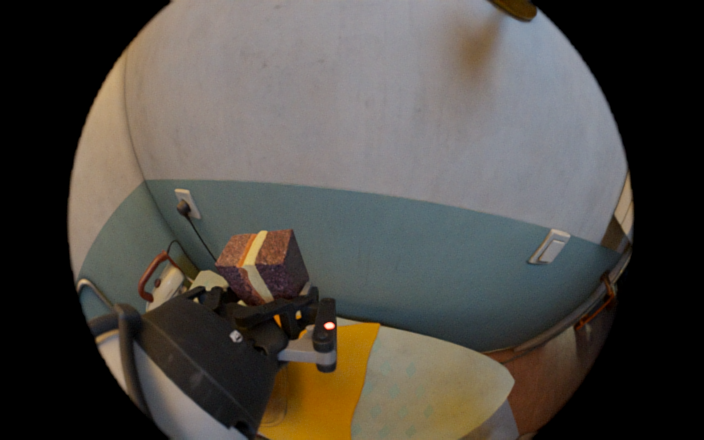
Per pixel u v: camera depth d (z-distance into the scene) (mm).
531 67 60
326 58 123
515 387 505
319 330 89
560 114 71
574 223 137
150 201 391
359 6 78
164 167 269
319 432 178
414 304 378
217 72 131
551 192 135
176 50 84
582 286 212
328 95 149
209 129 191
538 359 585
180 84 135
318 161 202
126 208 270
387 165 187
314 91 148
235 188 258
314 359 78
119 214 236
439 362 297
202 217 350
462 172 169
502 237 205
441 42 89
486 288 292
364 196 219
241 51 115
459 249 240
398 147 171
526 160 130
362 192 216
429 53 100
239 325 80
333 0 74
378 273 318
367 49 111
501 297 307
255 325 87
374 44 106
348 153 188
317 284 401
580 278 196
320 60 124
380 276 324
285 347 78
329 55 120
